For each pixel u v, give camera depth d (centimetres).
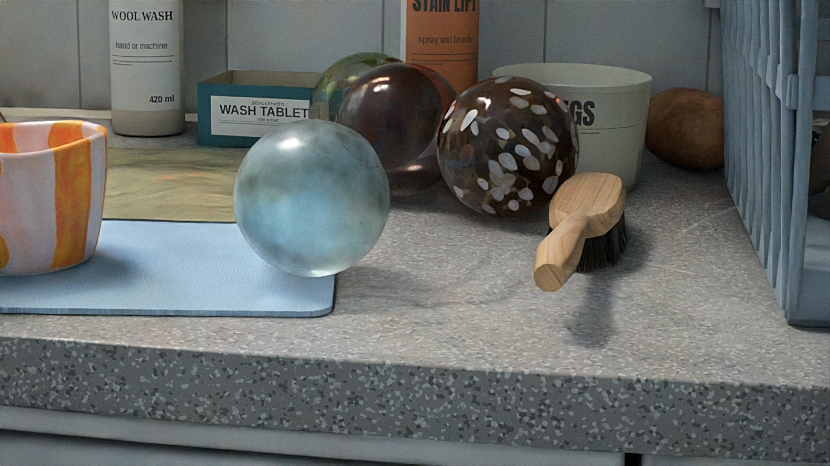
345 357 64.8
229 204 91.7
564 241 69.1
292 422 65.7
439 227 89.2
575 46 119.9
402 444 70.5
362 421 65.2
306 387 65.1
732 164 96.0
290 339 67.2
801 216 67.7
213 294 72.8
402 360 64.5
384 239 86.0
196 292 73.1
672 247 85.4
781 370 63.8
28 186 72.7
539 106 87.9
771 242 76.2
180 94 118.5
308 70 123.8
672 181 104.4
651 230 89.5
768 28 73.6
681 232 89.1
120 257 79.5
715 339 68.2
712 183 104.0
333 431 65.6
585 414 63.6
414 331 68.7
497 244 85.3
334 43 122.8
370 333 68.3
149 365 66.0
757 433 62.7
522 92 88.4
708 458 68.6
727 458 63.3
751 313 72.4
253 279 75.7
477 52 111.9
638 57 119.4
